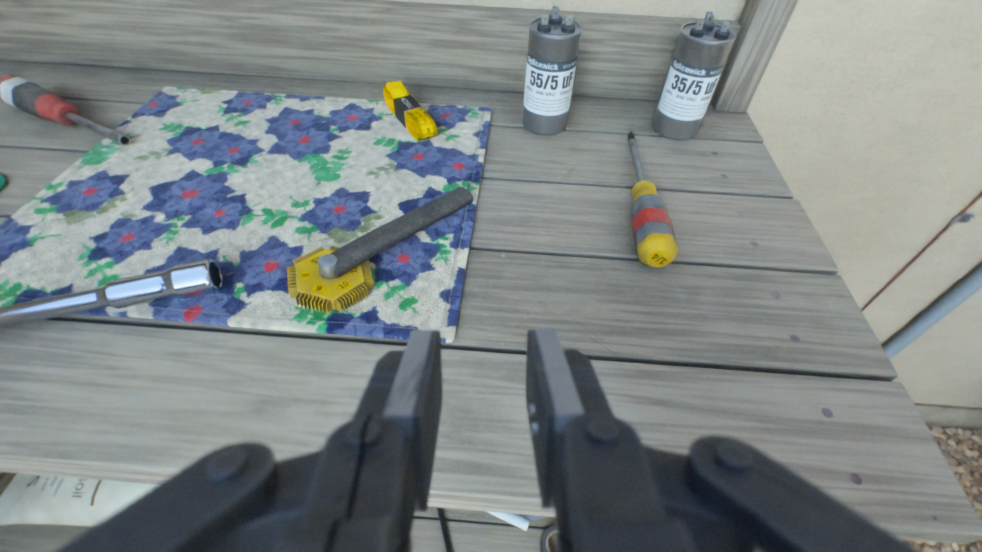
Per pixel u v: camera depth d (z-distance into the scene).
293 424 0.282
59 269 0.353
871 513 0.258
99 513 0.753
